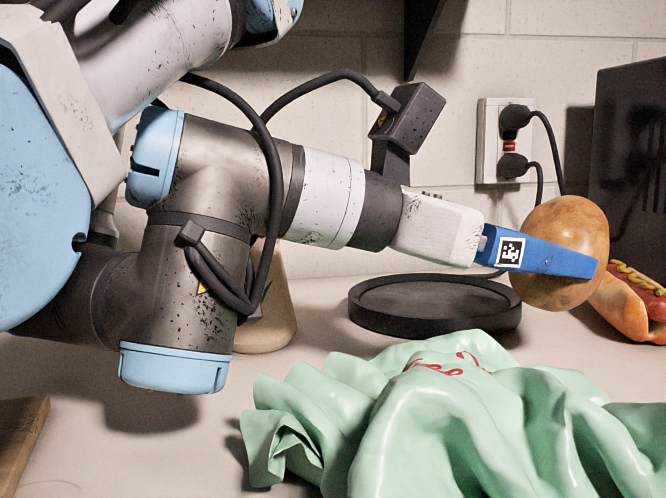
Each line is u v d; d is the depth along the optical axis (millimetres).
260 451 293
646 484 210
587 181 812
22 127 175
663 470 218
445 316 520
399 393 226
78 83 191
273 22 332
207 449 327
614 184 694
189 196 305
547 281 402
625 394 388
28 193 178
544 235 416
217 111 685
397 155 361
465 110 752
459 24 728
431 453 233
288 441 263
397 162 362
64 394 405
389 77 722
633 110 656
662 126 615
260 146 325
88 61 223
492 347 403
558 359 453
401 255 772
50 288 188
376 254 764
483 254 338
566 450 226
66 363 464
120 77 240
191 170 306
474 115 756
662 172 619
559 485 224
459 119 753
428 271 775
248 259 339
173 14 270
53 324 329
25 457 312
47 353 488
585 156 803
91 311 313
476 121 758
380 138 365
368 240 359
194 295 297
